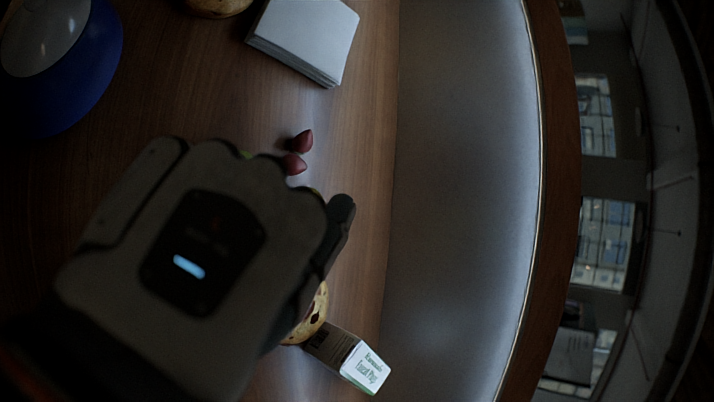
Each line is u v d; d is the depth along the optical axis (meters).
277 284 0.080
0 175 0.093
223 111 0.253
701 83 0.710
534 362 0.278
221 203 0.083
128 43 0.166
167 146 0.085
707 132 0.804
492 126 0.341
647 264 3.554
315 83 0.328
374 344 0.478
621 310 3.972
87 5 0.081
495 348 0.338
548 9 0.234
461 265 0.381
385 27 0.407
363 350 0.342
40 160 0.127
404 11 0.422
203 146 0.094
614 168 4.173
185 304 0.059
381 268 0.463
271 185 0.100
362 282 0.433
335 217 0.149
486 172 0.352
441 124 0.395
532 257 0.309
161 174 0.078
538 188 0.302
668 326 1.887
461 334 0.377
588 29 3.915
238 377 0.058
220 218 0.080
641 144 3.564
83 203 0.166
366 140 0.404
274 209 0.097
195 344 0.055
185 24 0.201
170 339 0.052
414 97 0.425
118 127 0.181
